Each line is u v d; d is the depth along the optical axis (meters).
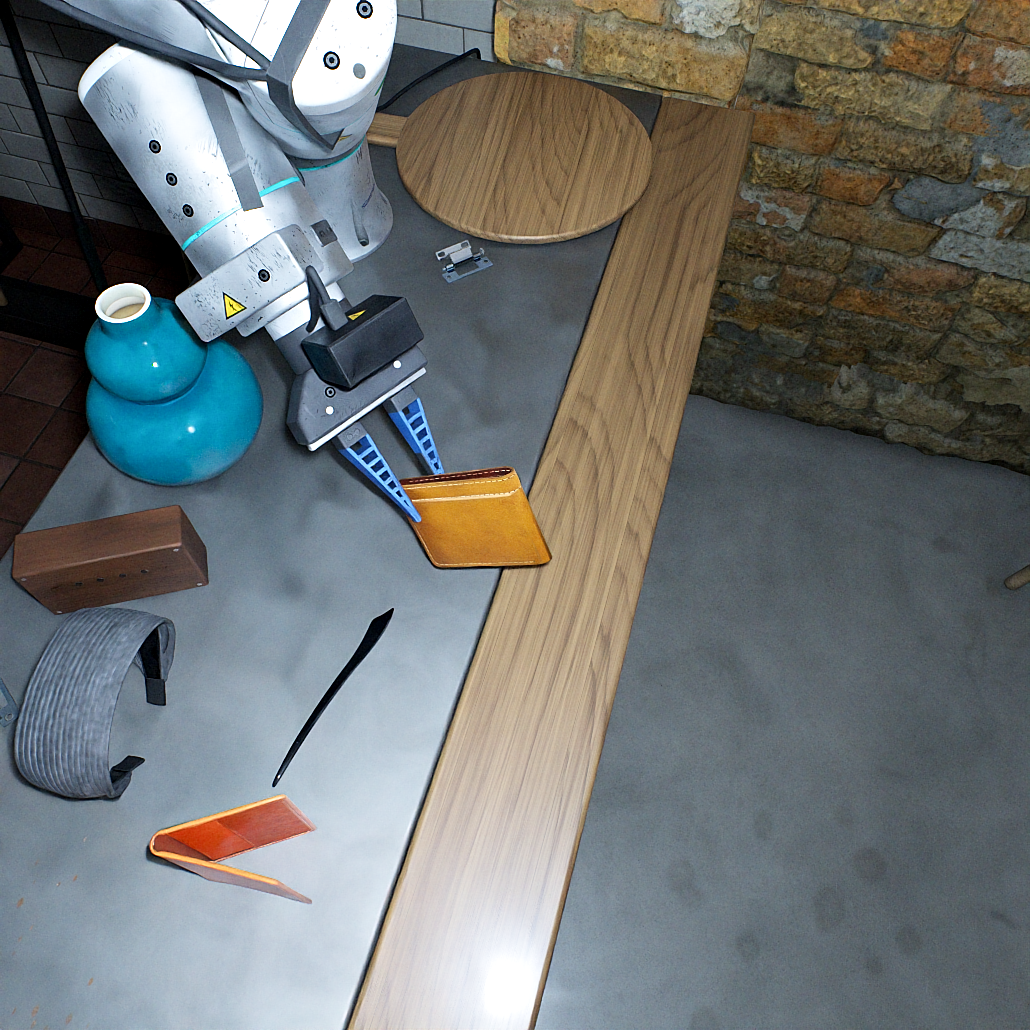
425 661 0.740
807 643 1.774
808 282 1.747
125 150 0.557
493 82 1.144
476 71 1.180
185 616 0.757
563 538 0.805
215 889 0.644
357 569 0.784
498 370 0.908
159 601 0.764
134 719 0.709
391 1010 0.606
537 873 0.654
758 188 1.618
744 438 2.039
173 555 0.713
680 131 1.121
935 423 1.932
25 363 2.115
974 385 1.842
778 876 1.542
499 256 0.996
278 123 0.525
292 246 0.553
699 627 1.787
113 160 2.026
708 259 1.000
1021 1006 1.445
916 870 1.552
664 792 1.613
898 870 1.551
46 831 0.663
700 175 1.077
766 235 1.689
